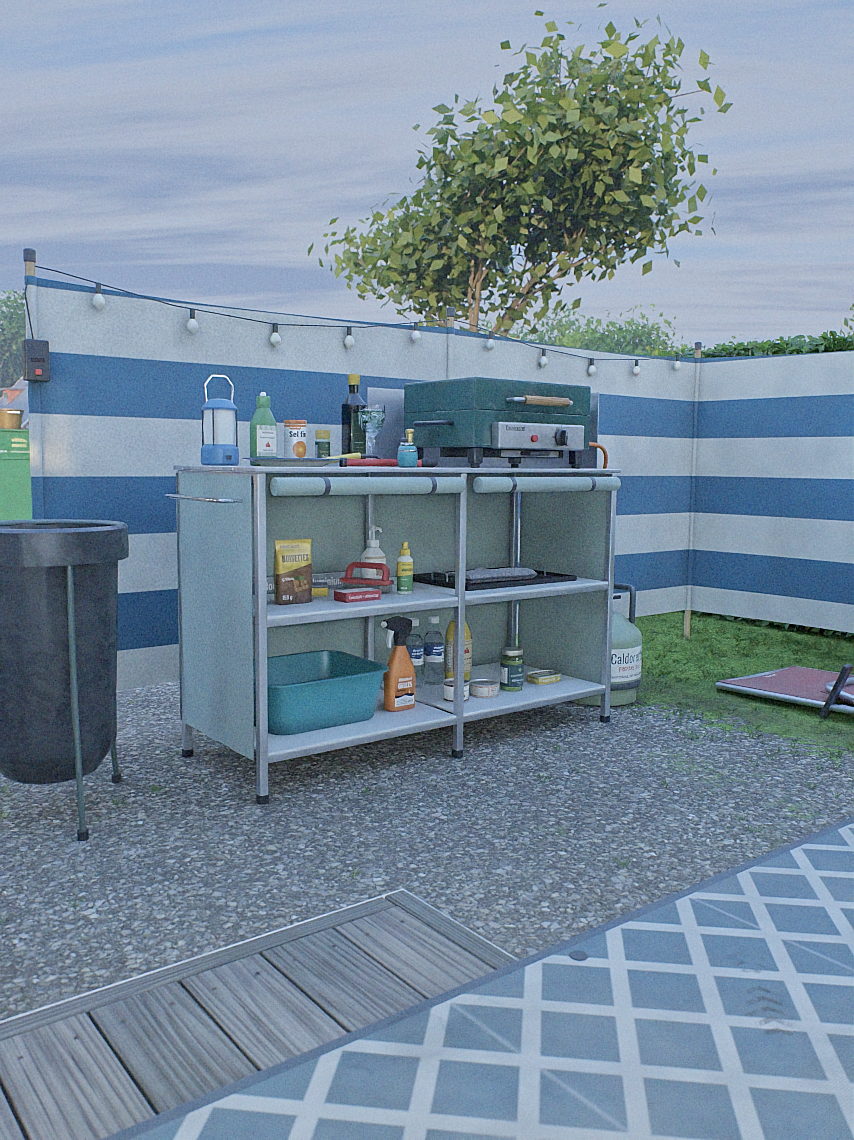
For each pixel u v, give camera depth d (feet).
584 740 9.118
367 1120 3.807
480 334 11.453
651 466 13.605
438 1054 4.239
